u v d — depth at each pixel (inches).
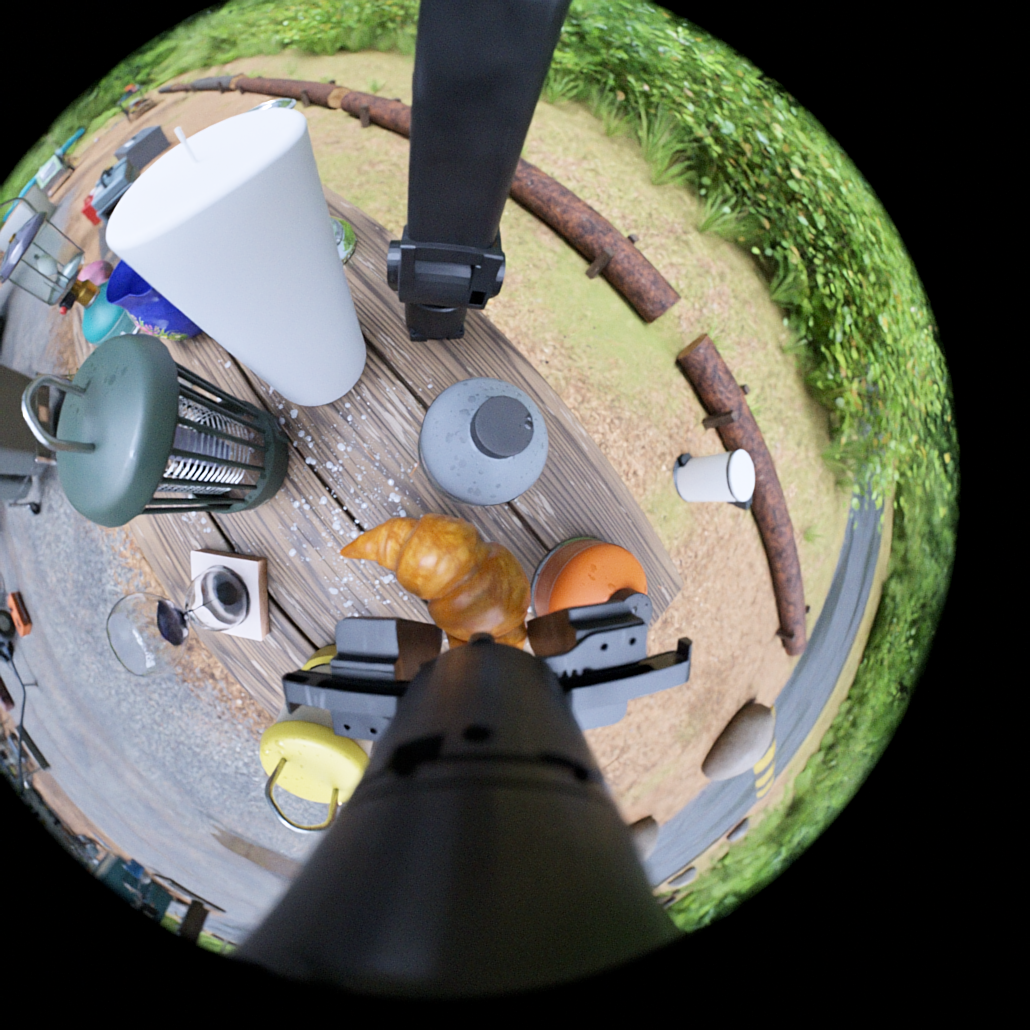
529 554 11.41
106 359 3.65
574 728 1.97
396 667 4.50
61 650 27.05
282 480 10.59
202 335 10.84
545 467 11.66
